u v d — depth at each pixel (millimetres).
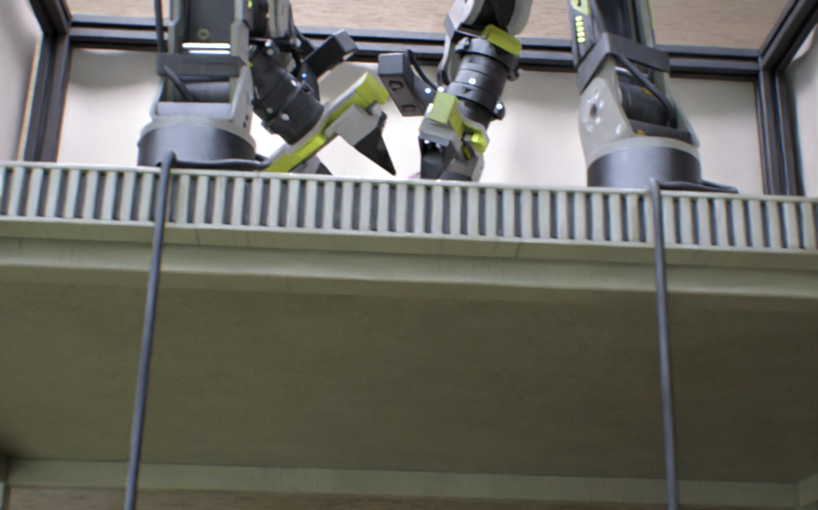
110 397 1316
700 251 833
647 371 1180
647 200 842
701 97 1983
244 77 997
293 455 1585
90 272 846
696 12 2276
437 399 1297
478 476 1668
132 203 817
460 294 875
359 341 1105
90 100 1915
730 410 1318
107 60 1942
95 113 1906
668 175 946
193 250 849
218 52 1034
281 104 1247
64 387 1280
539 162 1920
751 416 1341
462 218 831
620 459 1569
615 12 1124
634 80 1080
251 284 863
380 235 818
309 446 1531
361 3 2260
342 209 825
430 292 872
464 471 1663
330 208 824
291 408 1347
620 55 1016
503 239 823
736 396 1262
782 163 1892
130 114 1901
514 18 1387
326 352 1140
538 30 2251
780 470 1616
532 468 1635
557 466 1619
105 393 1300
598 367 1170
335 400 1310
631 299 878
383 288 866
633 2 1122
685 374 1187
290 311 1028
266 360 1169
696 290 863
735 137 1955
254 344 1120
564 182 1911
